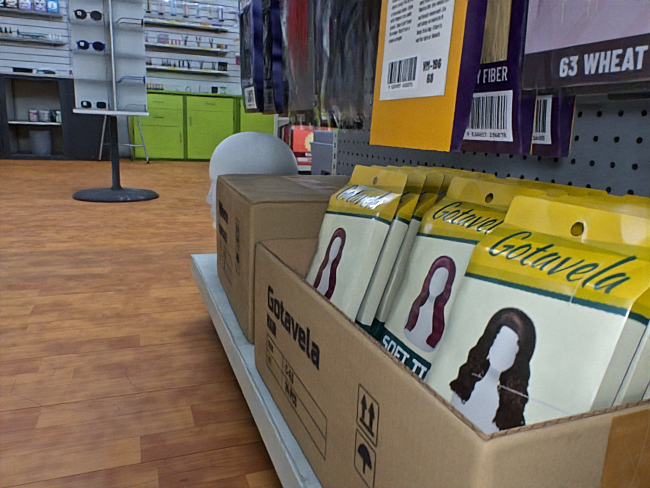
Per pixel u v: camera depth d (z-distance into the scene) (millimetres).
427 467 267
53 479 639
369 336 330
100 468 663
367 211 518
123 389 861
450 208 481
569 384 270
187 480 647
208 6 6264
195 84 6498
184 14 6189
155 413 794
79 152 5680
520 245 335
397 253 517
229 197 815
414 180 528
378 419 318
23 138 5958
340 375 373
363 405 337
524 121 379
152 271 1554
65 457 682
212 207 1089
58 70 5950
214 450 709
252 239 660
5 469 654
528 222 349
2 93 5324
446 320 429
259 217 656
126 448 706
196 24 6187
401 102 423
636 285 258
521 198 361
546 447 238
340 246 550
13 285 1372
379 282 517
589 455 251
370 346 324
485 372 321
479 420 315
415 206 513
